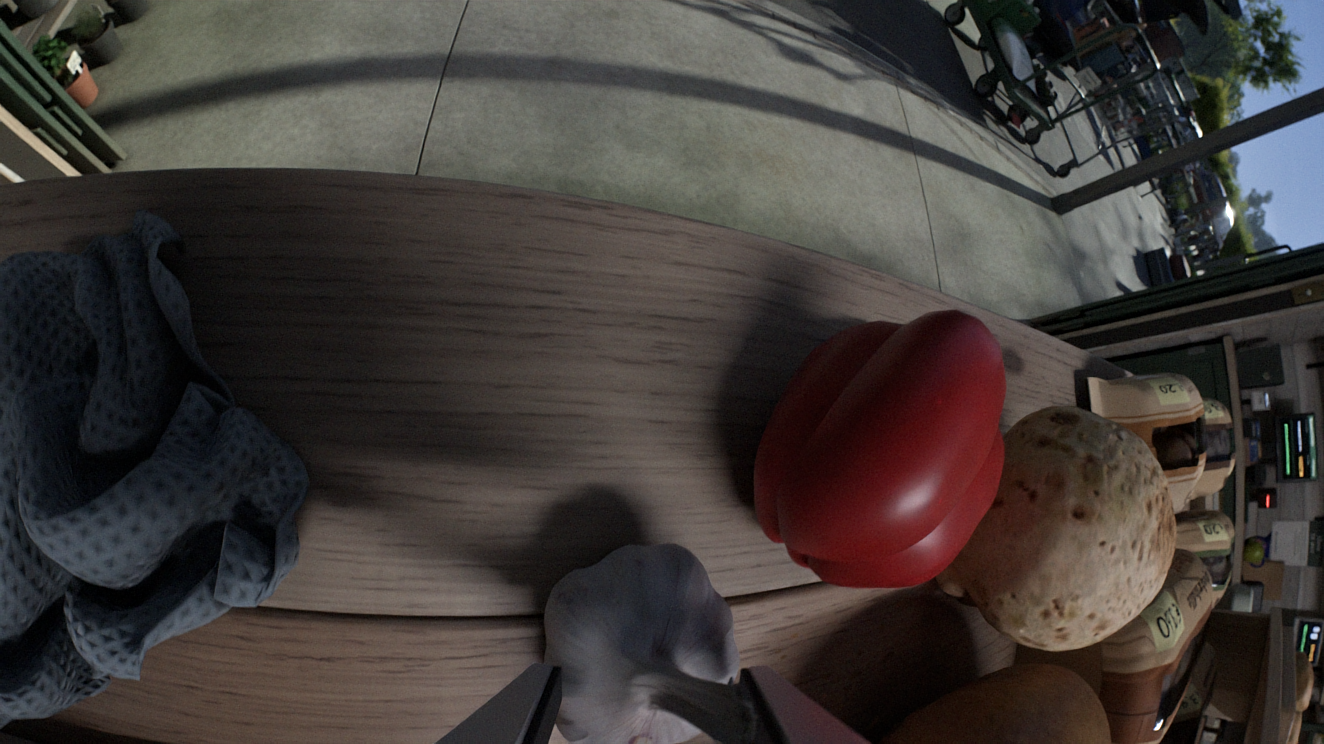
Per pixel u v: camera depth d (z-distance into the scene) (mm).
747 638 152
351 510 112
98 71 546
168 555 80
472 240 133
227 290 103
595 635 96
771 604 157
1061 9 2415
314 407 111
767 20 1354
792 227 1238
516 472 131
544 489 133
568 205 145
